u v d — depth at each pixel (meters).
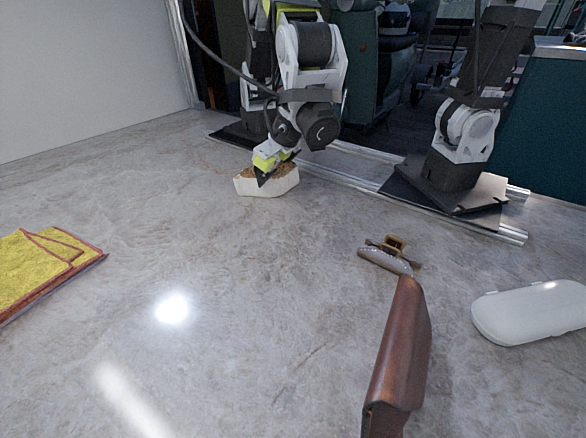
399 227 0.479
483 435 0.249
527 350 0.310
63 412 0.262
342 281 0.386
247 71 0.614
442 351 0.309
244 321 0.337
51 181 0.599
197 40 0.358
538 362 0.300
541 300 0.316
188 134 0.813
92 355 0.305
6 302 0.331
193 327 0.331
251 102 0.725
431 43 7.881
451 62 4.467
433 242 0.449
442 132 0.475
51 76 0.677
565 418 0.259
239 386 0.280
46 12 0.631
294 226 0.481
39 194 0.559
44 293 0.361
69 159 0.683
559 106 1.017
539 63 0.989
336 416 0.260
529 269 0.404
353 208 0.523
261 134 0.721
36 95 0.667
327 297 0.365
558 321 0.302
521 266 0.409
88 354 0.305
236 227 0.478
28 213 0.508
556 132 1.060
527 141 1.124
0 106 0.625
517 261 0.417
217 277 0.391
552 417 0.260
